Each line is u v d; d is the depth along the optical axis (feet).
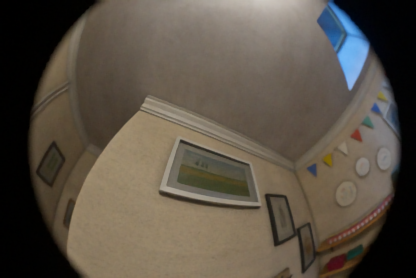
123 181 0.957
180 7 0.729
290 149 3.105
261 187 2.079
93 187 0.665
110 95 1.706
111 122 2.238
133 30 0.851
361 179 1.027
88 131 2.326
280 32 0.998
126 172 1.045
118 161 1.056
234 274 0.710
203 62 1.548
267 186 2.198
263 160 2.892
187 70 1.636
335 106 1.831
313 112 2.109
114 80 1.488
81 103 1.544
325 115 2.110
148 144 1.482
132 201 0.884
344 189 1.515
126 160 1.134
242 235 1.188
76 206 0.379
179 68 1.596
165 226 0.898
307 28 0.716
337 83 1.346
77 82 1.043
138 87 1.738
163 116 2.024
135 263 0.436
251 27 1.040
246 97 2.020
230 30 1.121
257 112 2.251
